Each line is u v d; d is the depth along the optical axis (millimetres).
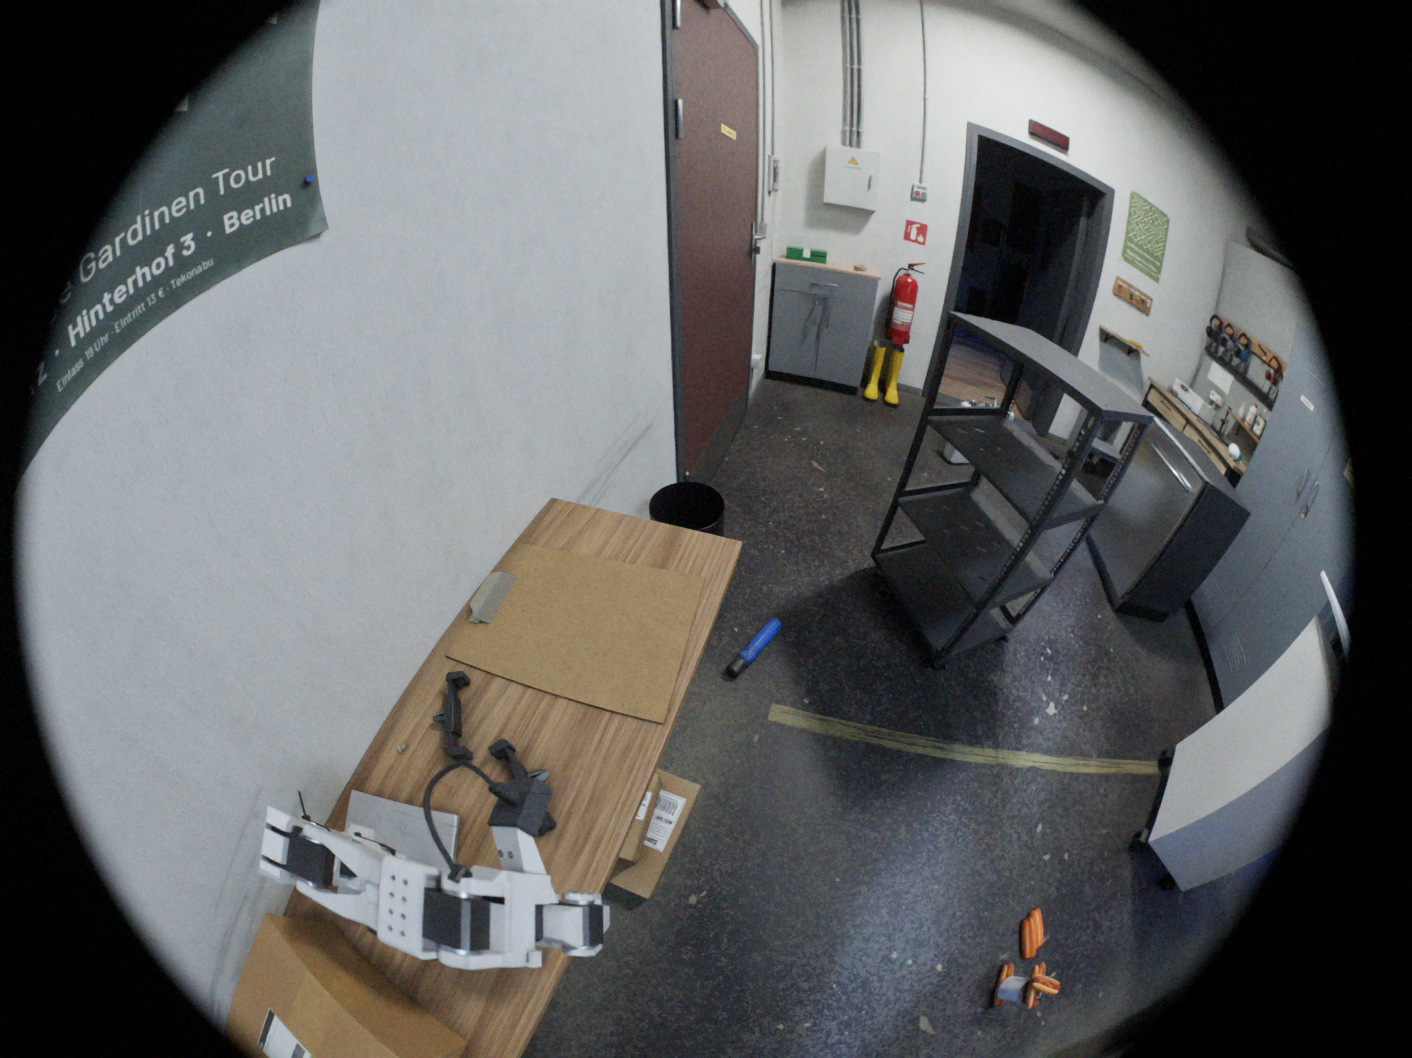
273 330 210
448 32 150
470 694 479
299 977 106
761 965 662
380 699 435
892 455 2112
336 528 345
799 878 828
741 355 1920
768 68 1115
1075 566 1507
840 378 2548
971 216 4109
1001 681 1163
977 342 4079
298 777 296
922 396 2679
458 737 434
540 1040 472
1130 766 793
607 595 589
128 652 105
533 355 591
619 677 500
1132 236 1025
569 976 633
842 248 2181
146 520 128
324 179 175
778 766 1057
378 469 385
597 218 604
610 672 505
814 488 1903
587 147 487
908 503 1277
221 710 206
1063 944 452
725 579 609
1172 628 1150
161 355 106
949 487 1325
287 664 295
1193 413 1187
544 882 183
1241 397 760
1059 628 1279
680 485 1170
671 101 608
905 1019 464
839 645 1325
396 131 208
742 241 1459
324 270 233
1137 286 1241
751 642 1296
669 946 711
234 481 216
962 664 1231
